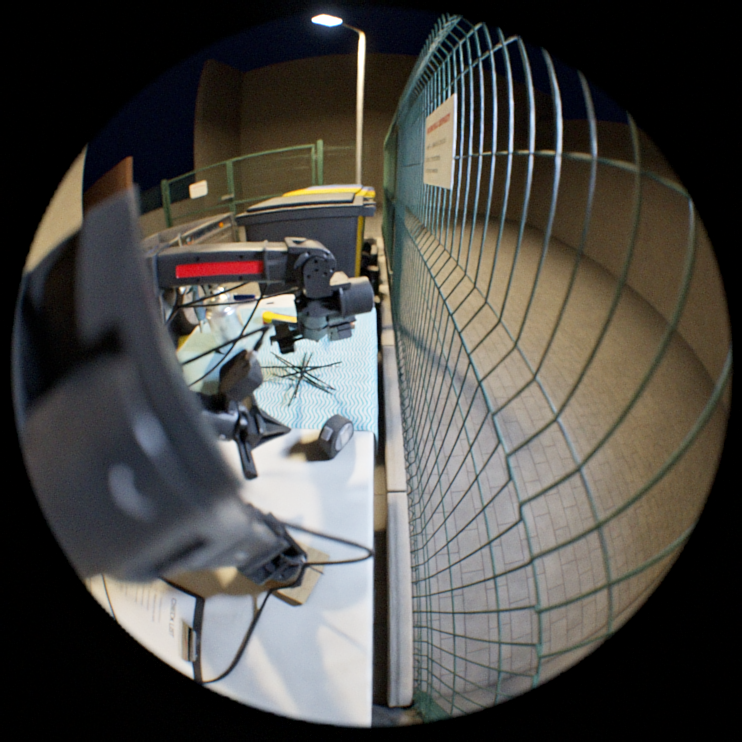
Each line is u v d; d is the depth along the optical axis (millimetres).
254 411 348
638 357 2017
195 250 282
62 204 1163
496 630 590
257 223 1177
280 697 110
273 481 425
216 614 221
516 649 477
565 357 1951
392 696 334
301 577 257
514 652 466
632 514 825
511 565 825
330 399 579
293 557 264
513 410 1519
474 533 971
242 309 892
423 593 779
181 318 1799
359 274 2598
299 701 111
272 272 339
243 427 304
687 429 1142
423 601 750
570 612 537
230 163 3103
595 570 667
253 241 1257
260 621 232
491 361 1882
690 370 1866
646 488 76
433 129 462
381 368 1803
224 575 280
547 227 181
